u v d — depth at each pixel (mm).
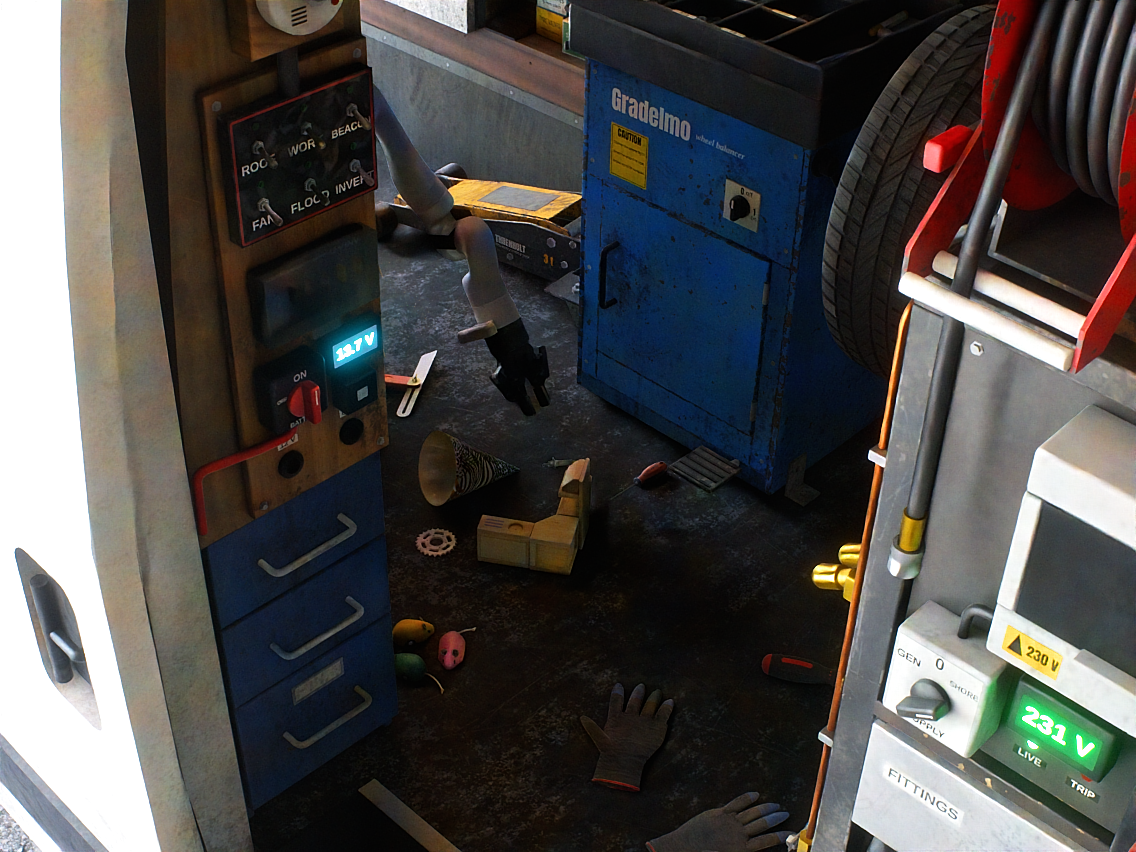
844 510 2821
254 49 1558
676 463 2769
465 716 2420
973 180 1123
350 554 2119
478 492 2850
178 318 1706
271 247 1729
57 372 1415
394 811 2266
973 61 2206
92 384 1409
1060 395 1157
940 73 2216
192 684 1974
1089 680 1145
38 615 1697
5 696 1992
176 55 1547
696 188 2610
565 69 3332
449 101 3657
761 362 2681
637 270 2800
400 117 3821
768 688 2473
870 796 1497
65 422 1440
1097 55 1015
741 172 2521
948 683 1304
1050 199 1199
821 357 2720
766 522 2793
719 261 2641
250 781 2177
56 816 2021
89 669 1668
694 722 2415
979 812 1393
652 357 2874
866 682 1440
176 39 1538
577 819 2262
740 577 2678
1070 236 1227
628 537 2757
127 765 1720
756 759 2355
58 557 1584
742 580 2672
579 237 3261
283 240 1738
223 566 1944
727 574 2684
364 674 2261
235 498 1898
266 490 1899
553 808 2278
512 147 3565
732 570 2692
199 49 1564
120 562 1532
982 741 1334
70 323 1361
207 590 1972
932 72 2217
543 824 2254
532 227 3304
